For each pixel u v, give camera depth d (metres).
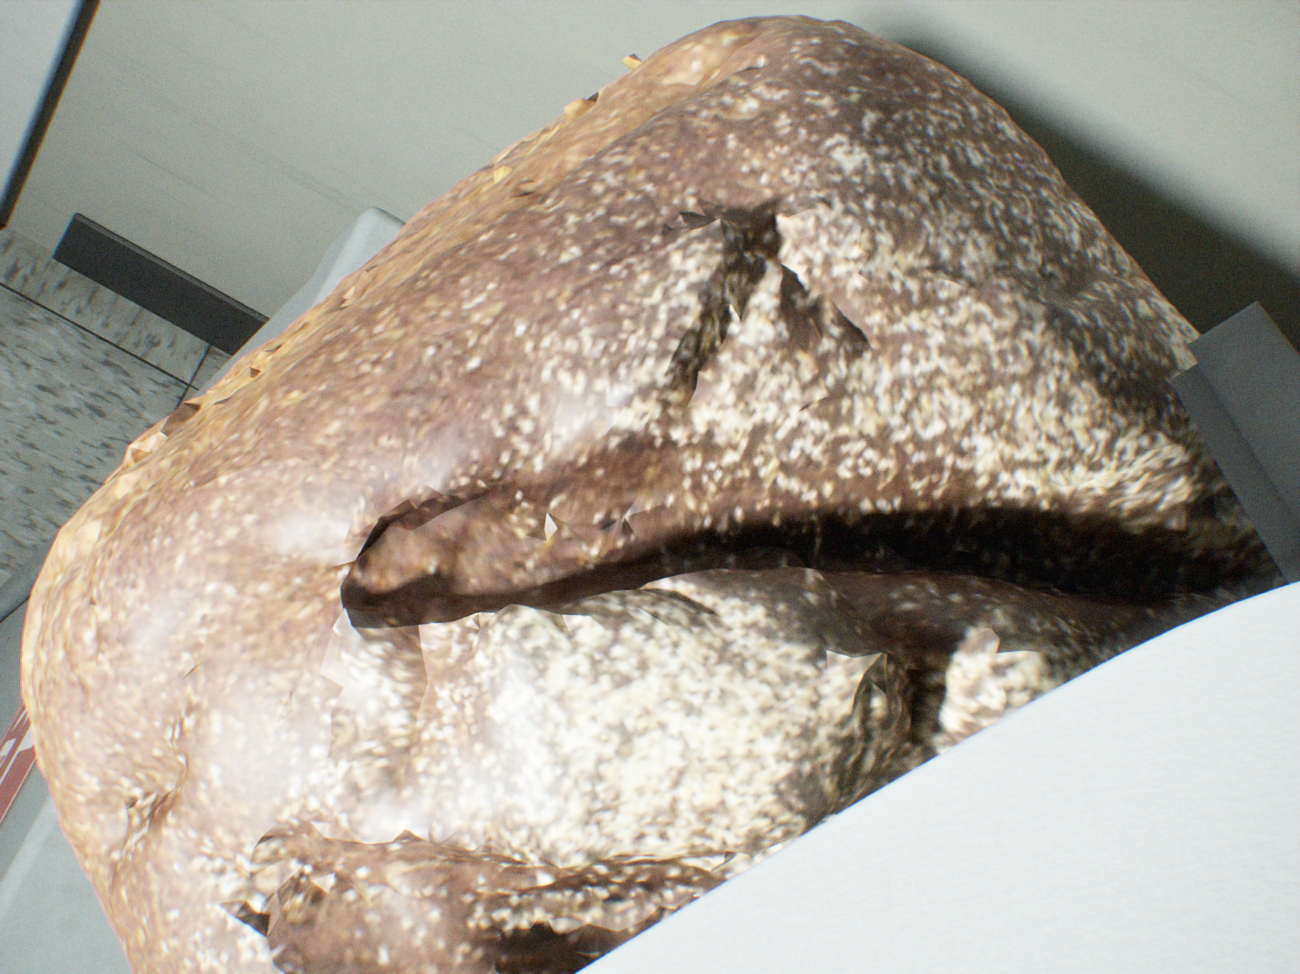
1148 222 0.816
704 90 0.169
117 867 0.168
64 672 0.167
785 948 0.095
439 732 0.153
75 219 1.338
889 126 0.163
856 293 0.158
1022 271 0.162
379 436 0.157
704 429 0.155
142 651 0.162
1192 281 0.841
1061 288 0.165
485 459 0.155
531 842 0.151
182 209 1.254
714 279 0.155
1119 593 0.168
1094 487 0.162
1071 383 0.160
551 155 0.171
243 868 0.161
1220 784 0.087
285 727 0.156
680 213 0.158
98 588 0.166
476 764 0.152
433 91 0.976
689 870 0.156
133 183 1.250
